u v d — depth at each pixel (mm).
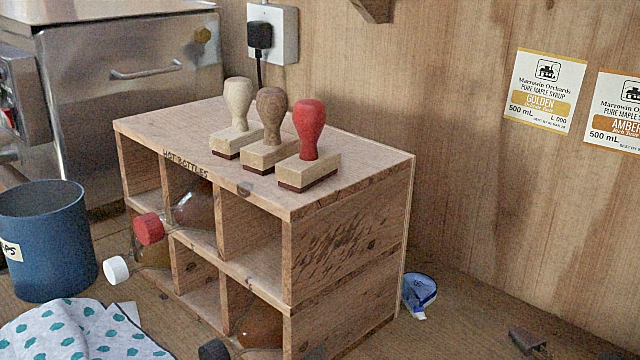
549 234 627
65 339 540
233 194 520
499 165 646
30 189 681
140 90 795
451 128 678
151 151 667
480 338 611
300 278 475
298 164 468
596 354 592
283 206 443
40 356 525
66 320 567
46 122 719
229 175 496
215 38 860
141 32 767
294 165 466
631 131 532
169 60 814
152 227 515
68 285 654
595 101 547
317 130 460
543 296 657
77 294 666
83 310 623
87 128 755
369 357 580
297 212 443
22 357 531
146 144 583
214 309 627
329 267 503
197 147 557
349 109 792
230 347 585
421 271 728
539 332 622
